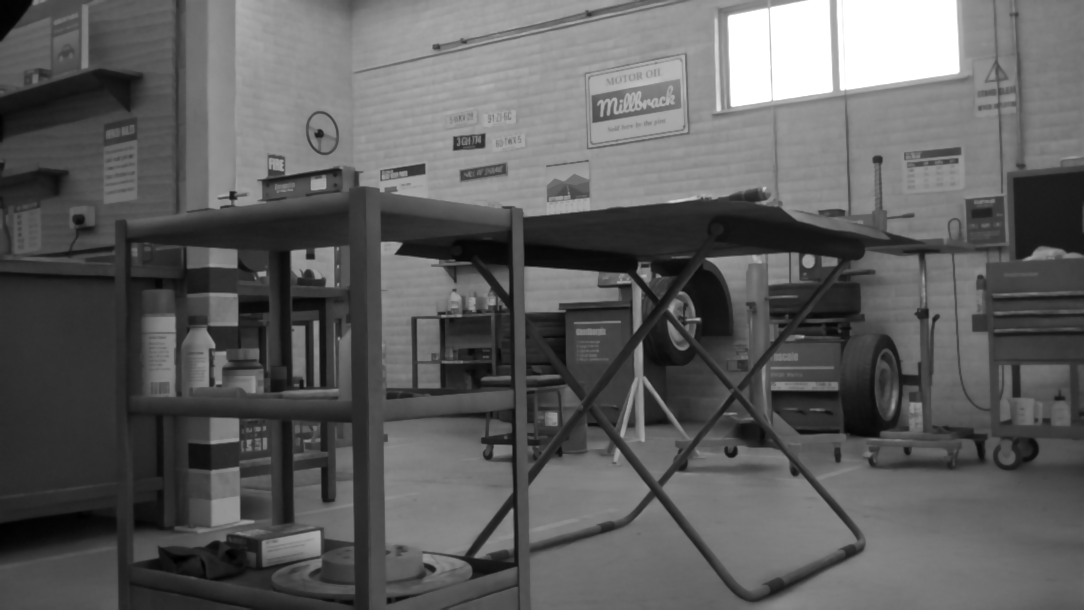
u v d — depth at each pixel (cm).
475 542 295.7
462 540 347.2
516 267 209.5
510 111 938.5
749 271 528.8
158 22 392.8
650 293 364.6
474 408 198.3
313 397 209.6
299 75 996.7
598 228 279.4
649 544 333.9
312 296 431.2
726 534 347.9
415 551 204.8
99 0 419.7
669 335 766.5
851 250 318.6
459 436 732.5
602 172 883.9
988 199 700.2
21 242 443.1
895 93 747.6
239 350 230.0
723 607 253.7
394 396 210.7
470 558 216.9
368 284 177.2
